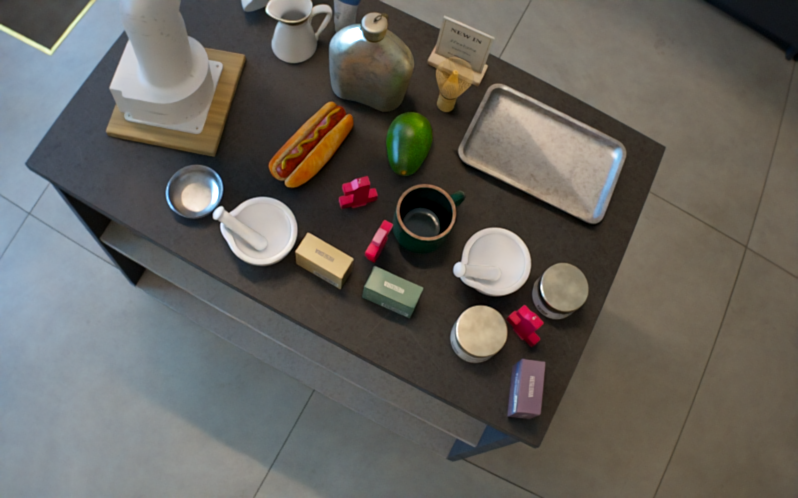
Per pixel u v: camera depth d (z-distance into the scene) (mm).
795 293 2056
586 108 1257
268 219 1123
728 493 1845
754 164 2185
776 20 2200
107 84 1194
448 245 1154
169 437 1780
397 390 1433
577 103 1258
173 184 1129
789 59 2333
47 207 1941
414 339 1102
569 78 2215
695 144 2185
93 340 1839
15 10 2133
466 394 1082
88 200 1126
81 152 1151
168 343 1856
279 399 1837
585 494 1821
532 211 1185
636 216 1199
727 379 1951
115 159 1152
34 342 1820
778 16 2180
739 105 2252
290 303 1103
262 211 1115
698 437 1891
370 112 1216
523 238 1169
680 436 1889
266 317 1457
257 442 1798
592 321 1134
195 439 1785
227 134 1182
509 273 1130
